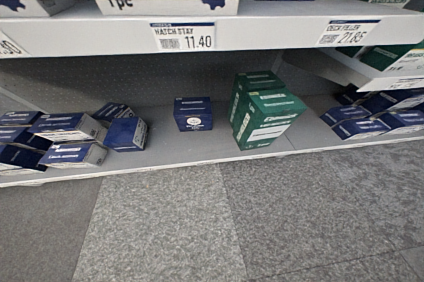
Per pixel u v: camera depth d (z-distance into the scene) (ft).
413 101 1.603
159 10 0.479
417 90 1.509
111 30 0.441
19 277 1.244
